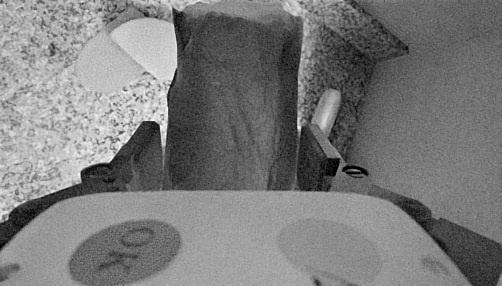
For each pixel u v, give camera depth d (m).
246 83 0.136
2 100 0.290
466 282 0.063
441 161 0.396
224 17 0.133
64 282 0.055
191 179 0.140
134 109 0.347
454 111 0.407
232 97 0.134
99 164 0.113
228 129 0.135
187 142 0.145
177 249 0.062
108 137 0.334
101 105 0.331
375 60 0.527
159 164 0.151
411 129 0.450
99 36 0.328
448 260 0.068
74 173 0.318
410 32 0.455
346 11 0.438
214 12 0.133
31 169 0.301
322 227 0.072
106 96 0.333
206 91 0.137
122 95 0.341
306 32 0.464
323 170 0.124
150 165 0.134
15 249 0.064
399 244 0.070
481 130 0.371
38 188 0.304
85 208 0.078
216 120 0.136
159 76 0.352
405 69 0.501
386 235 0.072
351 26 0.465
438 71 0.450
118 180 0.104
